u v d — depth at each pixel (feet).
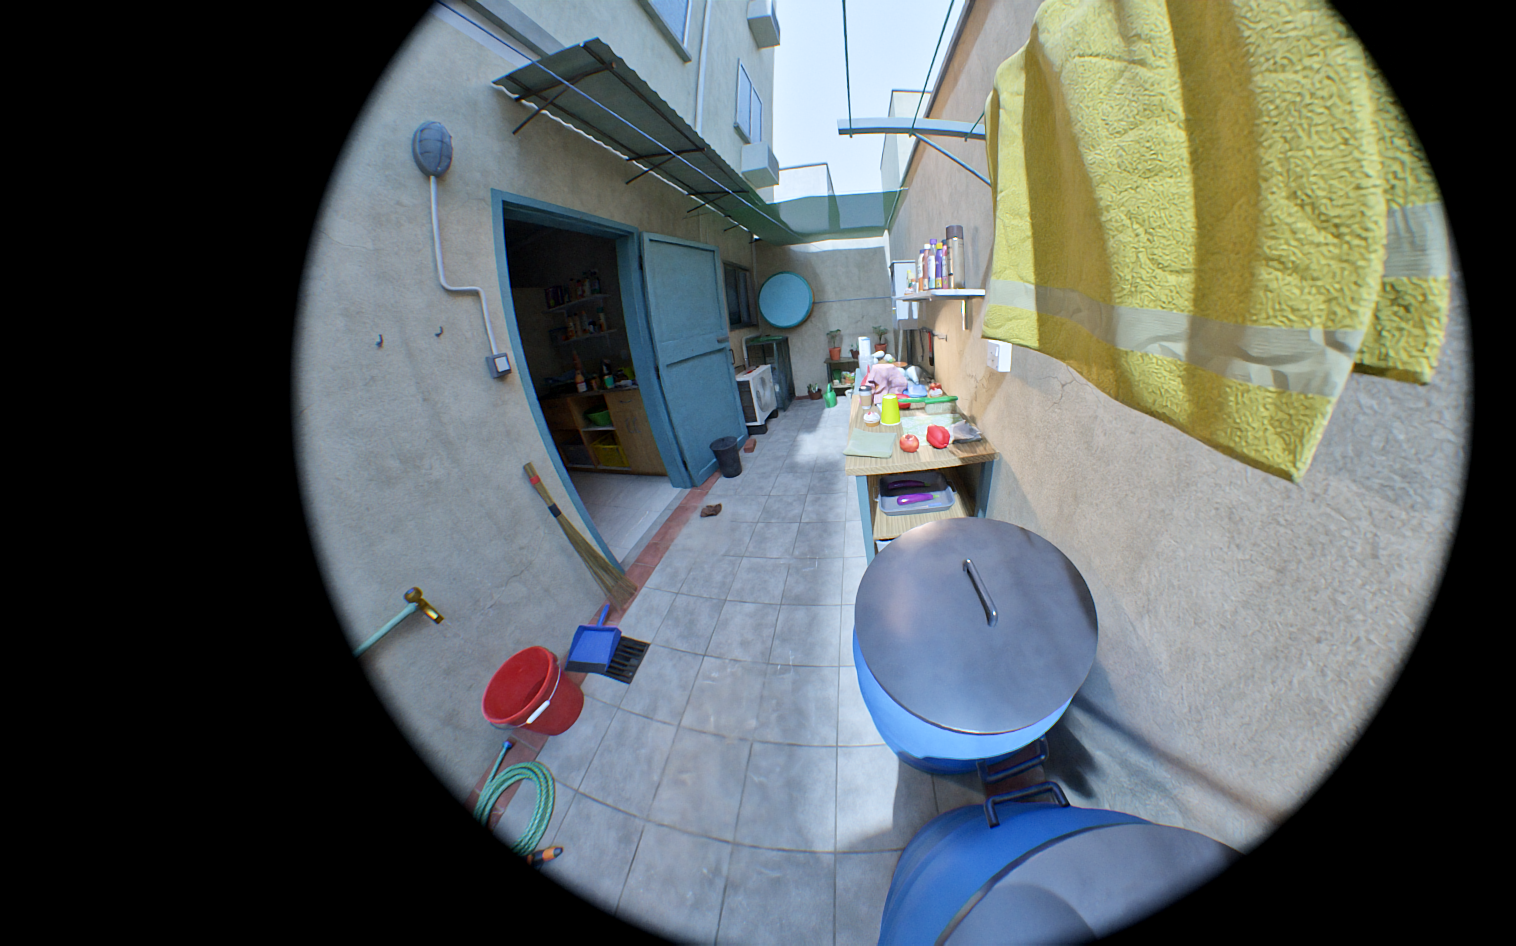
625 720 1.428
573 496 2.885
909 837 0.857
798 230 8.765
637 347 5.160
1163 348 0.574
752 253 11.450
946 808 1.064
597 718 1.316
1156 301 0.564
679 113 4.842
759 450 8.467
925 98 22.028
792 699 2.150
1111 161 0.541
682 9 3.288
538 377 5.690
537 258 5.455
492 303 1.740
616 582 2.895
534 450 2.347
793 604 3.524
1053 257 1.081
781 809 1.034
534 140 1.718
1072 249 0.932
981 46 1.672
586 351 6.711
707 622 3.012
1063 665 0.827
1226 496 0.636
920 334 6.586
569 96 1.633
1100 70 0.442
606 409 6.827
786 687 2.285
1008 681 0.820
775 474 7.145
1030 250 1.155
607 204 3.477
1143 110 0.395
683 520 5.166
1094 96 0.496
